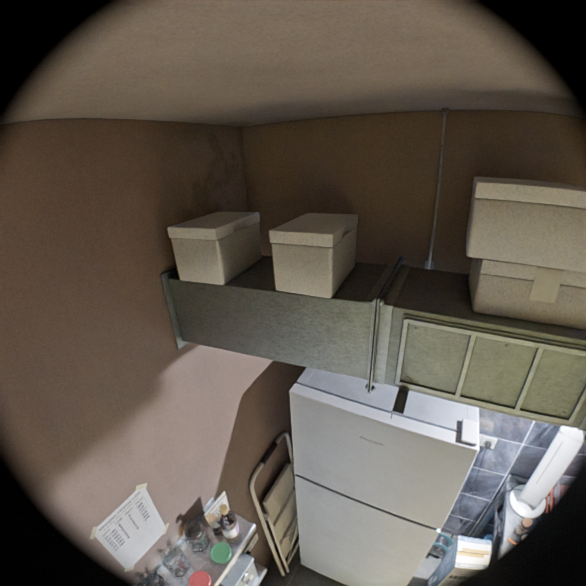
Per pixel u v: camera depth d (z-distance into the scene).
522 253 0.511
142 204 0.748
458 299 0.656
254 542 1.657
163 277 0.840
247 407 1.377
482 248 0.544
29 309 0.544
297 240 0.659
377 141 0.850
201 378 1.059
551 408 0.545
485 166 0.744
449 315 0.592
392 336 0.667
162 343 0.878
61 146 0.546
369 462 1.173
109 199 0.666
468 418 1.038
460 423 1.022
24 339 0.540
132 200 0.721
